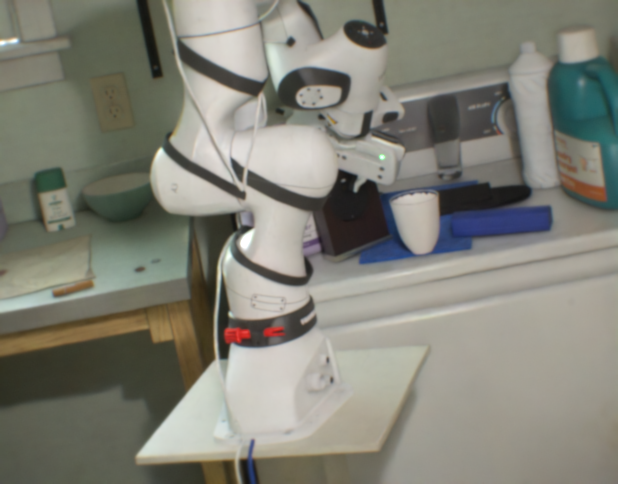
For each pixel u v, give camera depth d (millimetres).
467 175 3248
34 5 3404
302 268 2349
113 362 3634
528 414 2828
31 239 3381
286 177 2260
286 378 2295
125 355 3631
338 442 2239
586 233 2779
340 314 2796
